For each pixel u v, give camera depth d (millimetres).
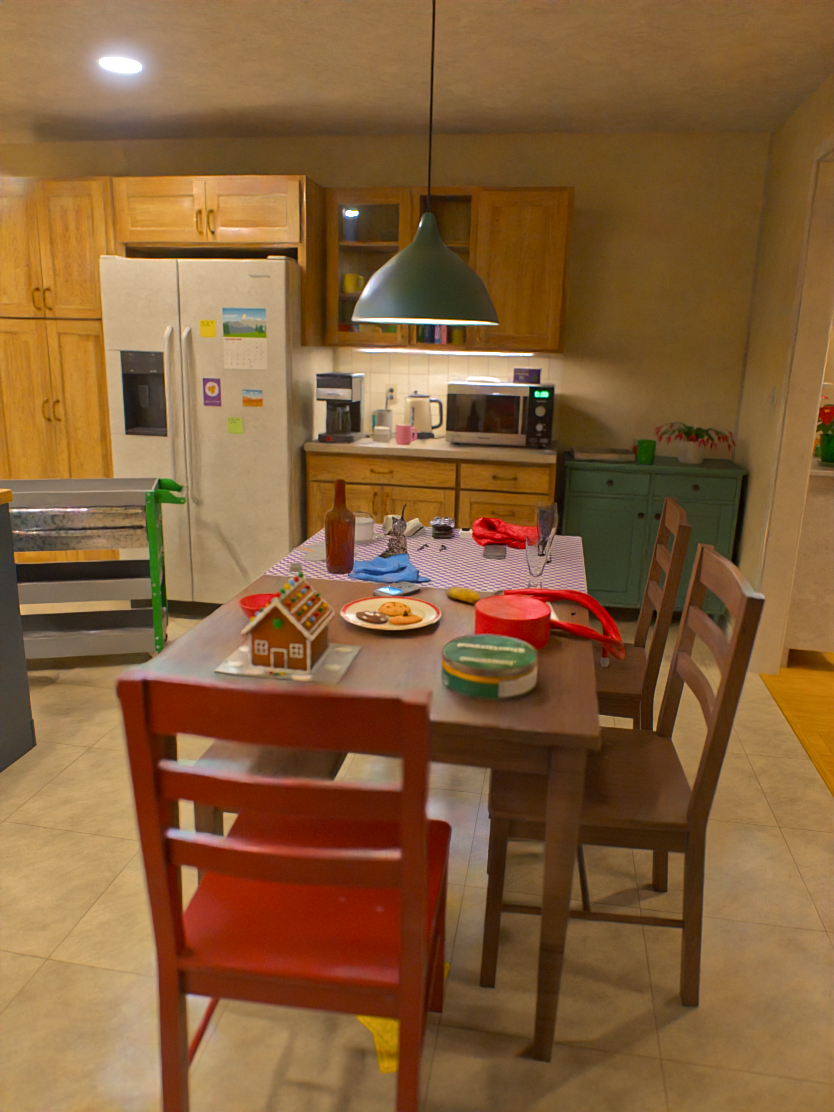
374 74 3116
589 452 4117
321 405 4172
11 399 4045
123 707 1052
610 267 3996
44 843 2201
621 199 3909
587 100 3360
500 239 3744
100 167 4298
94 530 3195
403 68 3039
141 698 1043
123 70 3120
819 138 3023
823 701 3266
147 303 3632
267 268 3500
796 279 3219
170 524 3893
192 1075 1513
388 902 1350
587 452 4118
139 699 1044
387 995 1189
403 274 1795
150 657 3444
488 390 3791
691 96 3257
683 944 1687
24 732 2657
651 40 2684
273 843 1501
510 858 2202
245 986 1216
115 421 3805
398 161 4038
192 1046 1338
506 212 3711
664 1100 1488
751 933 1934
